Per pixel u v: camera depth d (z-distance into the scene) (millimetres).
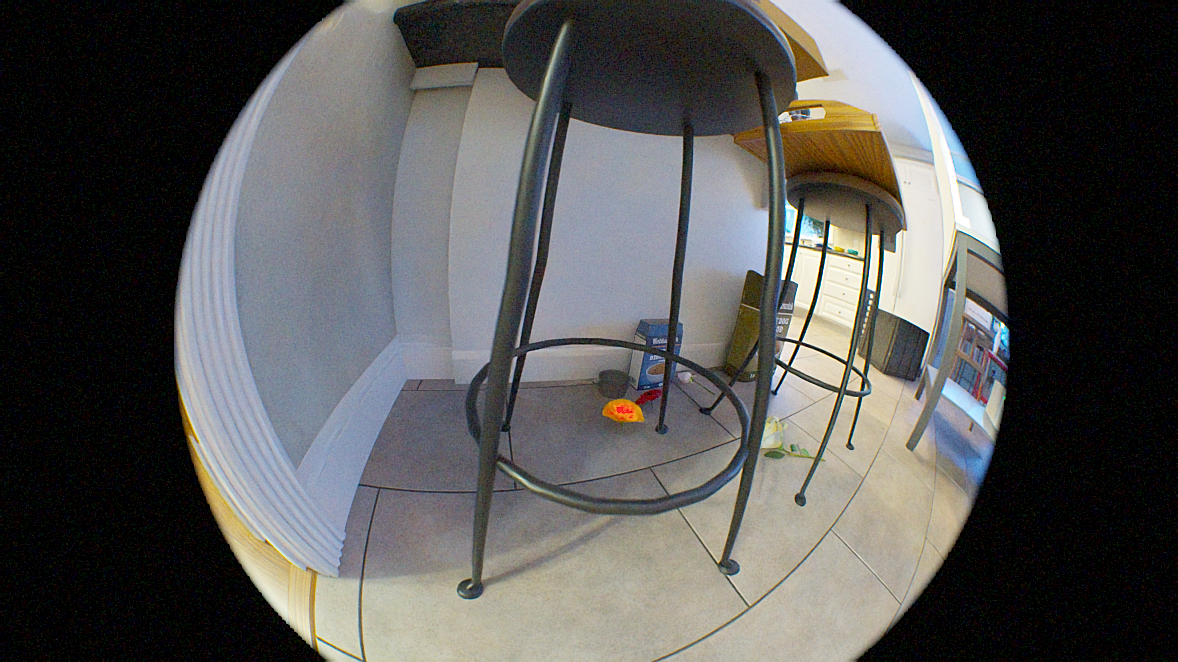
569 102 253
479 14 168
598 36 118
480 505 180
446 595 175
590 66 169
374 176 344
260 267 105
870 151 151
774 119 129
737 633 132
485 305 623
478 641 125
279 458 112
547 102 119
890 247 1210
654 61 147
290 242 155
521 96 447
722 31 78
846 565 155
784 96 130
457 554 241
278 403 141
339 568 124
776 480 402
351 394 335
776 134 134
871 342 385
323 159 167
